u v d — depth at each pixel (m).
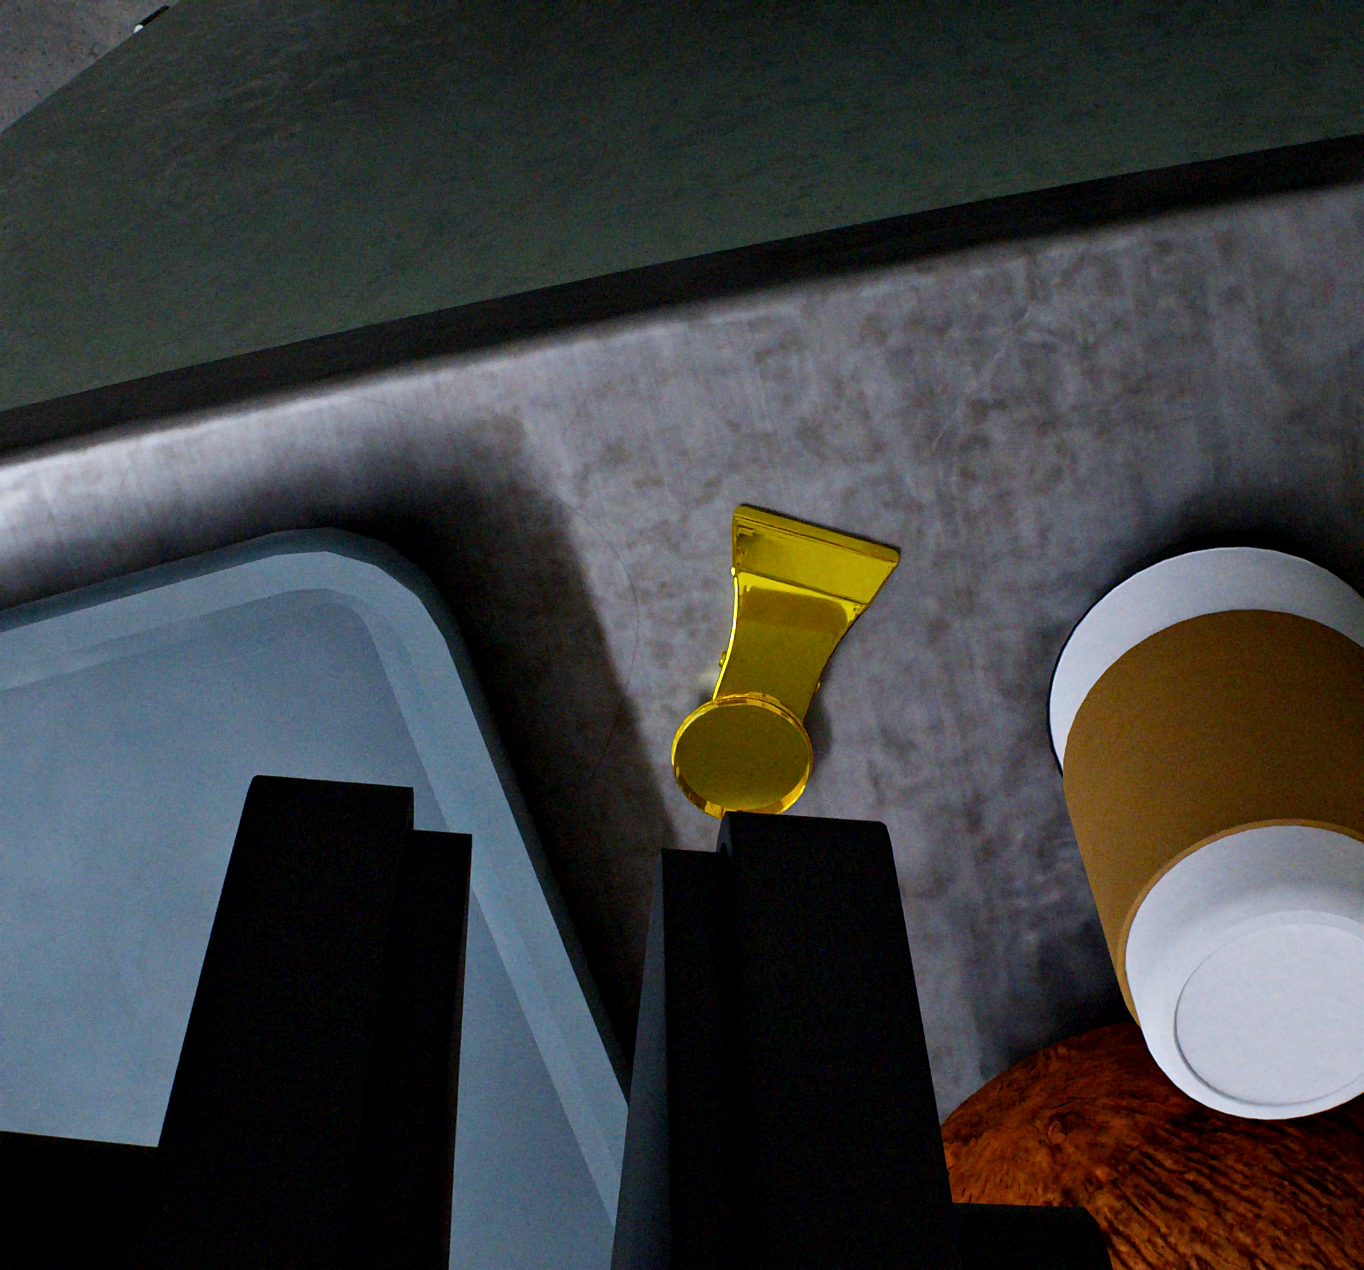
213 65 0.876
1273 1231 0.374
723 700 0.433
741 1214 0.058
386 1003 0.064
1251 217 0.391
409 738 0.443
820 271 0.405
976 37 0.600
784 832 0.072
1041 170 0.469
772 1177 0.058
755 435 0.414
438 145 0.627
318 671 0.438
